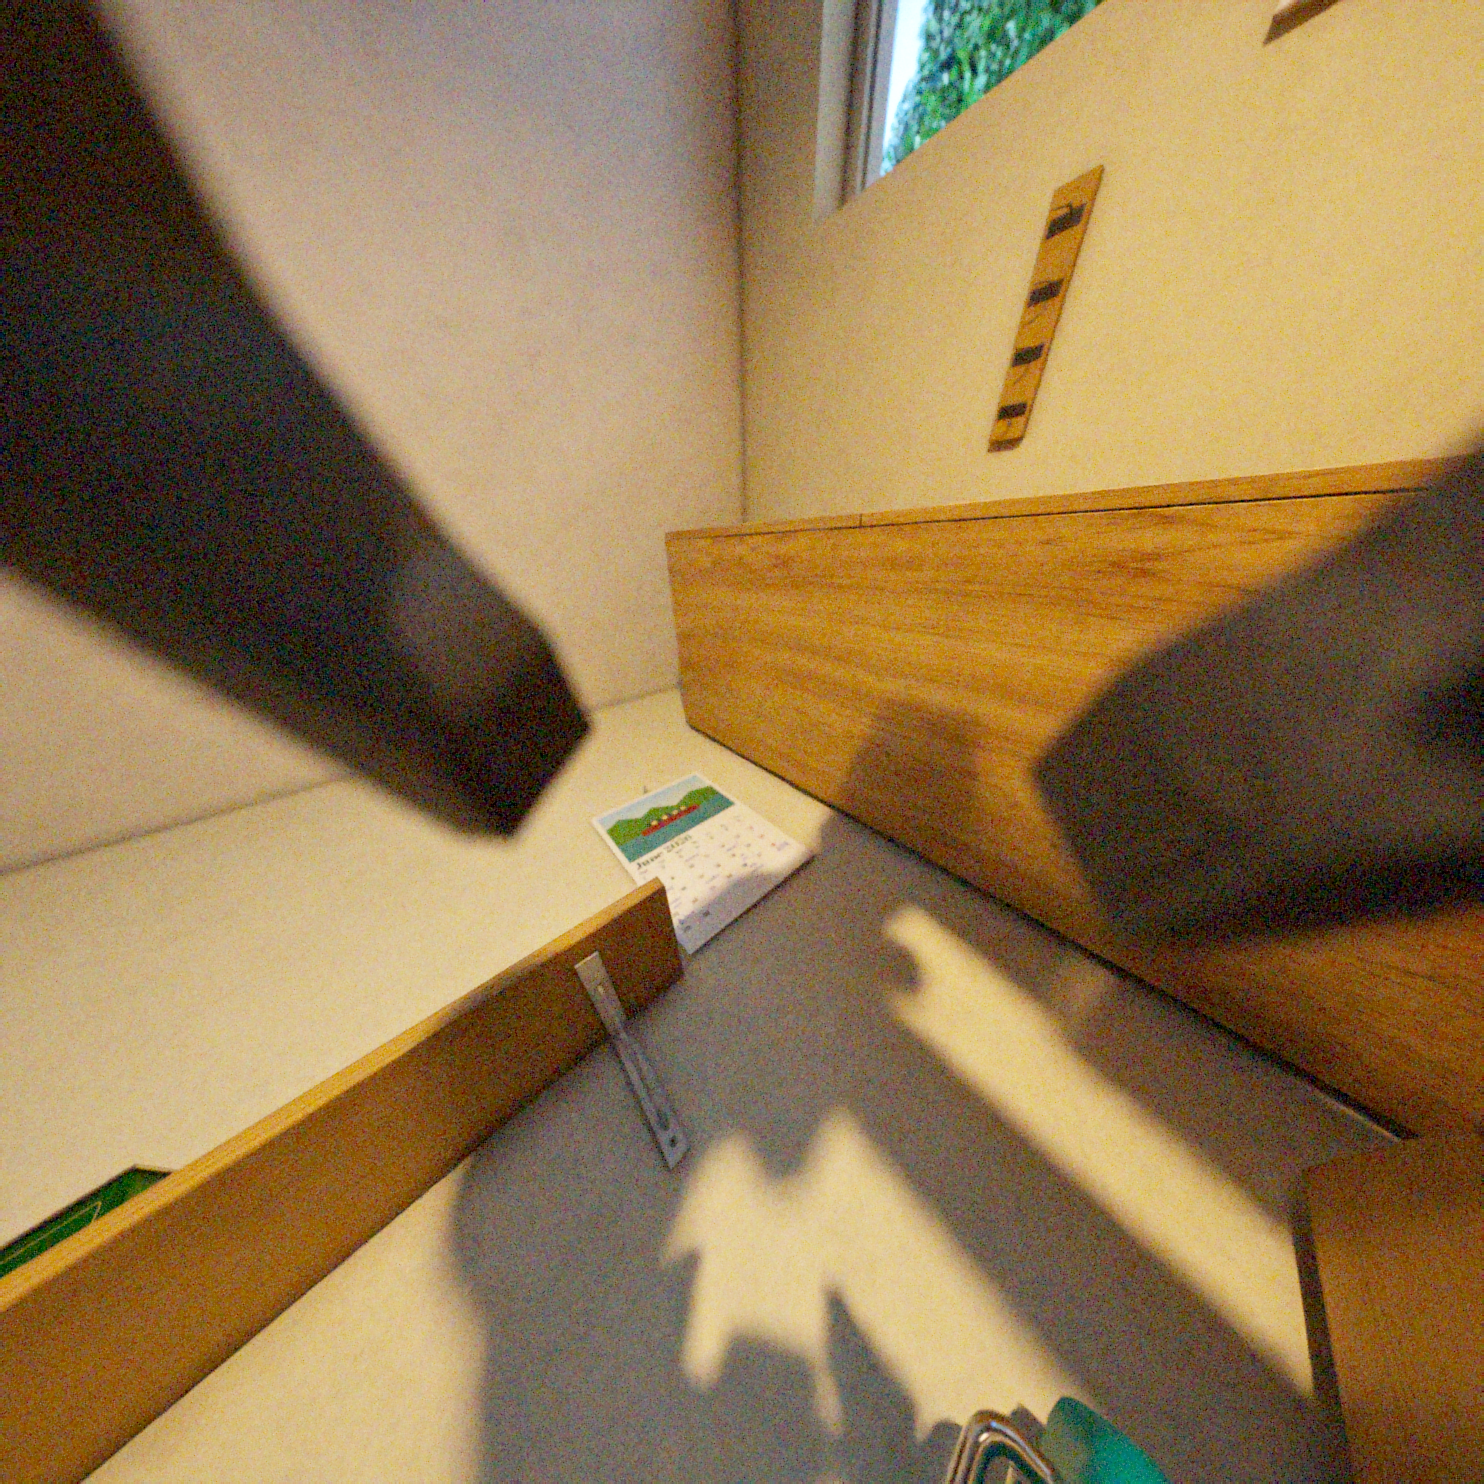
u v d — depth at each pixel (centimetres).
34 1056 43.3
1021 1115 37.4
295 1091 40.0
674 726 122.6
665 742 112.3
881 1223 31.5
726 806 82.3
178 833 78.4
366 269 70.5
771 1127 36.9
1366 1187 27.3
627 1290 28.9
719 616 86.1
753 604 75.9
